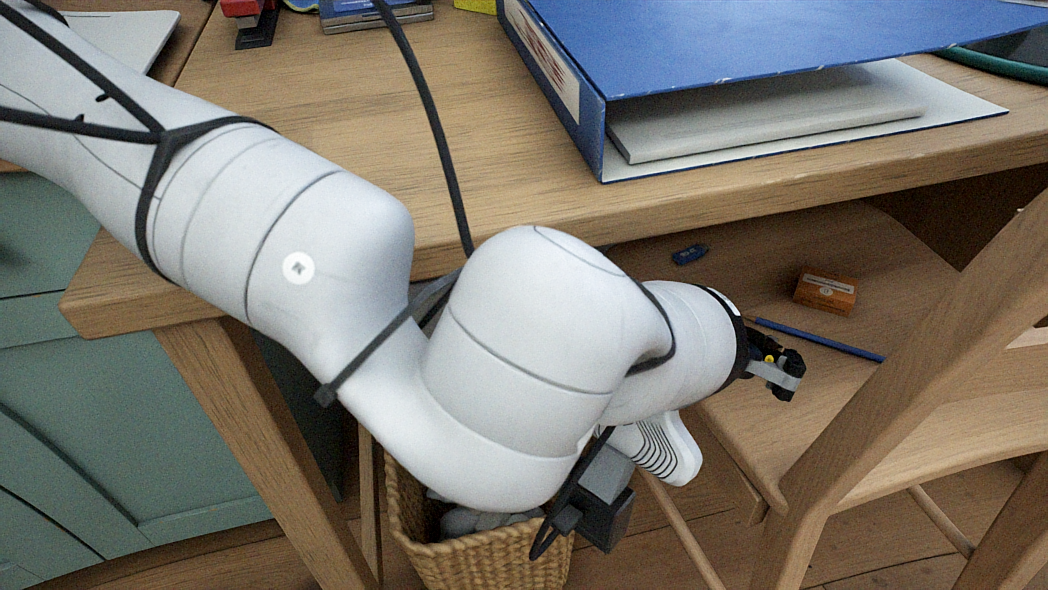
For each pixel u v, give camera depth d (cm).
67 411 70.1
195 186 20.2
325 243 19.9
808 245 75.8
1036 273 26.7
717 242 77.1
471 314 19.4
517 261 19.0
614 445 36.5
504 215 34.7
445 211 35.2
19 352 63.7
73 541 83.8
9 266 56.7
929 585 88.7
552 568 80.6
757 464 53.2
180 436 77.0
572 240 20.4
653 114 40.8
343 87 49.4
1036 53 44.7
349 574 60.3
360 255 20.4
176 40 66.2
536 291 18.4
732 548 93.5
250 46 57.5
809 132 39.1
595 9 44.2
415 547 68.4
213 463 81.8
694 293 33.2
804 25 39.9
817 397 58.2
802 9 42.3
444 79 49.8
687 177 36.8
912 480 52.0
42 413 69.5
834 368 60.8
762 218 80.5
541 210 34.9
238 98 48.8
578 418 19.9
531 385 18.9
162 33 62.5
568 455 20.8
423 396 20.6
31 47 26.7
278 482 48.3
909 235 76.4
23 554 82.8
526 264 18.8
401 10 59.7
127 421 73.3
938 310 31.6
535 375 18.8
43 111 25.2
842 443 41.7
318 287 19.9
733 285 70.8
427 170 38.9
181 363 38.3
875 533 94.2
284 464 47.0
